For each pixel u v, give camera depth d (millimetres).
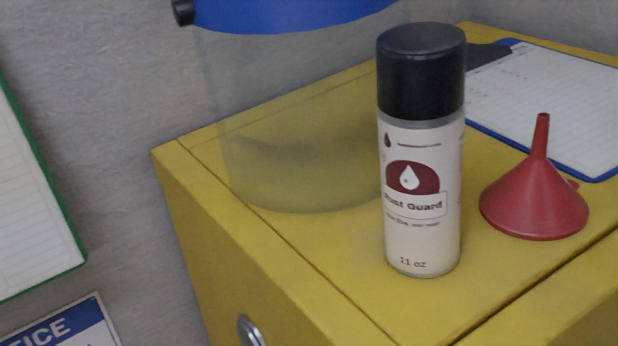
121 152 714
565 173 567
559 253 476
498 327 425
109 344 822
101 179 714
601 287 447
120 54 664
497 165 592
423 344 415
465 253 489
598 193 535
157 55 689
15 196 621
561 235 487
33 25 603
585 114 647
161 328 869
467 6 967
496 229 510
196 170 659
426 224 438
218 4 473
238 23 467
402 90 380
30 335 745
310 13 452
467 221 524
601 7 797
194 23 502
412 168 411
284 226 550
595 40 822
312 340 465
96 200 721
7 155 606
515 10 911
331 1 453
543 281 459
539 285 455
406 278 472
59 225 654
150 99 707
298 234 538
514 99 697
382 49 380
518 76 747
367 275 481
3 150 603
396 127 399
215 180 636
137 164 733
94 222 732
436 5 924
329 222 547
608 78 710
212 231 606
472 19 988
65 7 612
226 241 573
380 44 385
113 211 741
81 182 701
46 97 638
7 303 712
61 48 626
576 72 735
